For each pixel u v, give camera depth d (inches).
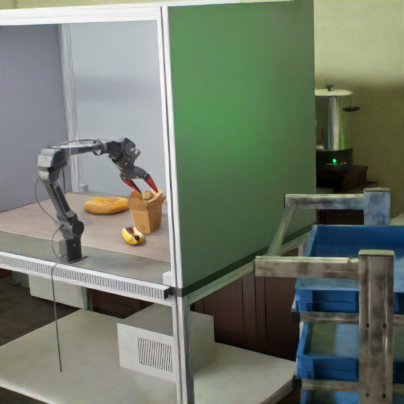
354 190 154.30
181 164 102.03
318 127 152.11
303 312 79.04
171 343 133.42
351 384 79.82
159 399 129.35
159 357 135.79
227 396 129.28
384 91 156.31
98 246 125.25
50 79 156.77
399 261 93.49
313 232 97.84
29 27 151.08
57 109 159.12
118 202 144.84
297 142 126.04
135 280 109.44
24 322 188.82
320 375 81.14
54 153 112.95
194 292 108.48
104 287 112.04
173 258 104.94
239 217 114.54
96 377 138.12
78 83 159.18
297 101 124.66
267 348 160.23
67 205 116.65
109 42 152.09
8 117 149.25
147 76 148.52
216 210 109.59
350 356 86.07
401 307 77.61
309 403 90.54
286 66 120.81
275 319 157.51
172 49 98.09
